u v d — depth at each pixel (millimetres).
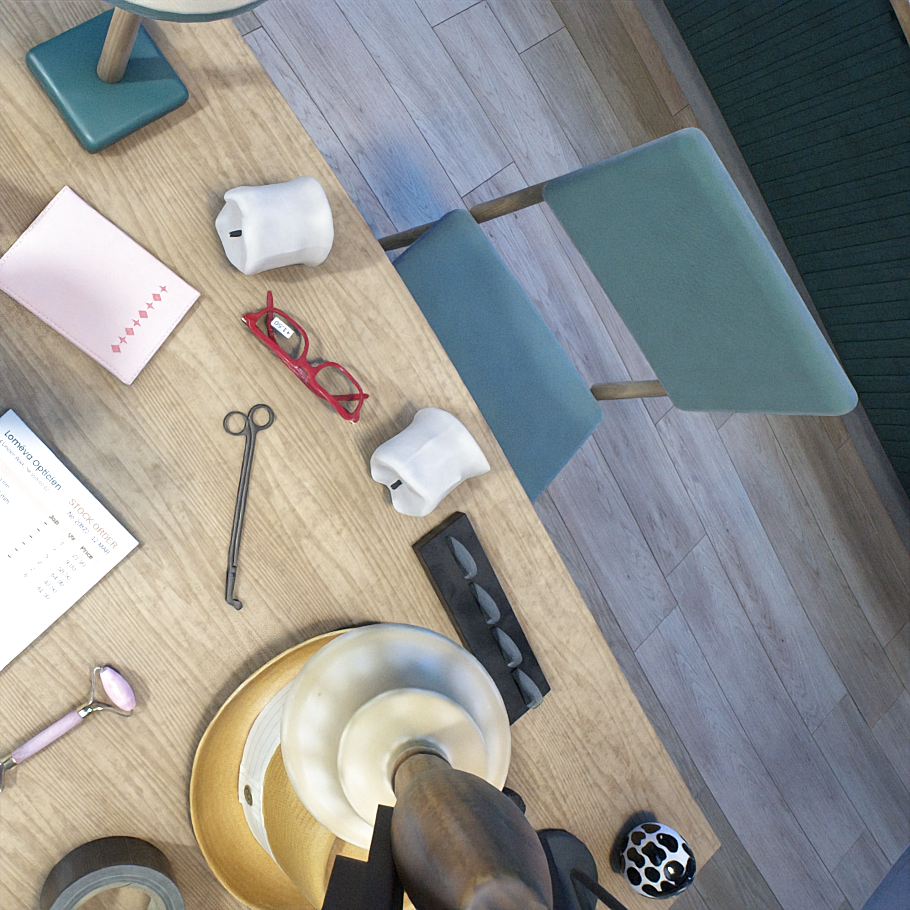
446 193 1479
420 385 602
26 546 505
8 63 511
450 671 217
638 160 667
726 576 1719
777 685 1774
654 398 1645
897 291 1528
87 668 523
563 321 1564
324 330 577
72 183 524
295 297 571
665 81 1677
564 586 646
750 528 1745
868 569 1881
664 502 1654
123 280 525
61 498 512
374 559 589
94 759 524
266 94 566
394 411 594
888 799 1888
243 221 491
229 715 548
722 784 1715
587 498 1581
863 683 1870
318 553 575
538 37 1563
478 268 947
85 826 521
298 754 223
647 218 705
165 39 544
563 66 1582
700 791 1693
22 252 506
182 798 542
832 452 1842
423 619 602
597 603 1591
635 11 1653
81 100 502
